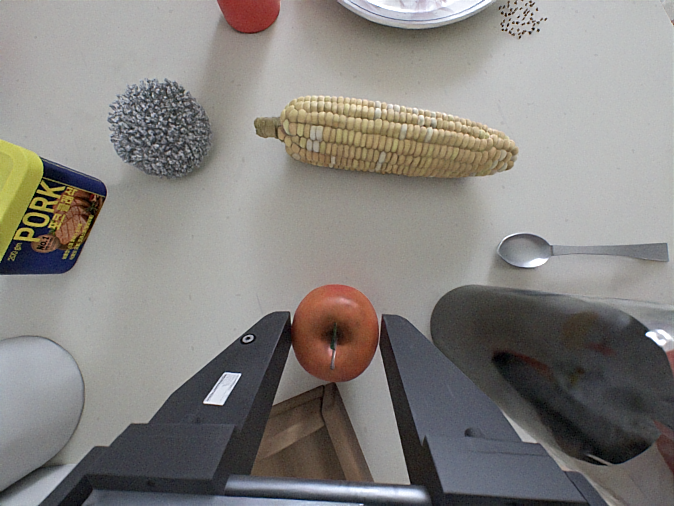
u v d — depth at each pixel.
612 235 0.173
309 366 0.120
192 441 0.062
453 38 0.191
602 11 0.188
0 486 0.140
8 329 0.182
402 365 0.096
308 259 0.179
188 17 0.201
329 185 0.183
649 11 0.187
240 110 0.192
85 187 0.173
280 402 0.169
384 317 0.131
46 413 0.153
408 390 0.085
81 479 0.060
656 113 0.180
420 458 0.068
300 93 0.191
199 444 0.062
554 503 0.052
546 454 0.061
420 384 0.088
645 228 0.172
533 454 0.060
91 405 0.174
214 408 0.078
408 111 0.143
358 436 0.166
